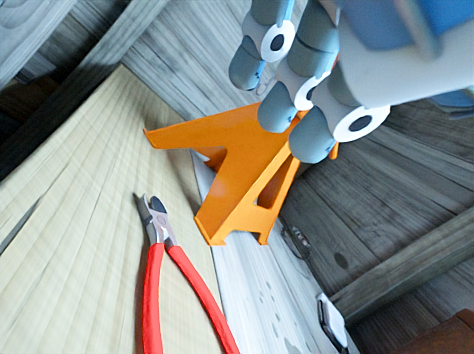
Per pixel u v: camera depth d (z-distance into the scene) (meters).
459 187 0.570
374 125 0.123
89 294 0.149
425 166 0.637
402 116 0.766
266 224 0.434
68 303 0.138
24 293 0.128
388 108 0.115
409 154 0.679
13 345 0.115
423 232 0.558
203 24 0.640
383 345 0.503
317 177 0.835
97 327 0.141
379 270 0.524
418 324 0.487
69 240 0.163
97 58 0.585
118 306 0.157
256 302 0.292
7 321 0.118
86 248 0.168
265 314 0.290
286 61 0.151
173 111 0.666
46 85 0.630
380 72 0.054
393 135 0.740
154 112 0.516
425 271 0.489
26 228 0.150
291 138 0.138
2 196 0.154
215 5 0.626
